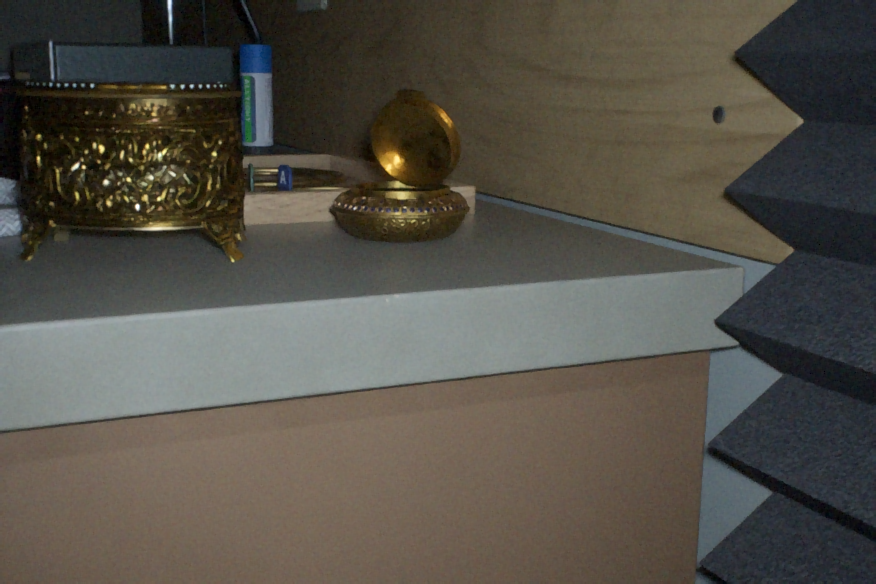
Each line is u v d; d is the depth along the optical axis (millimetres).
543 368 416
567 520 452
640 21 509
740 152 452
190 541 385
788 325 389
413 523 422
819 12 384
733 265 447
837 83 372
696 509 480
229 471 386
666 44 492
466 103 682
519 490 439
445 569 432
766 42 387
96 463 366
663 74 496
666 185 500
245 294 379
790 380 430
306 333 371
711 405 500
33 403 338
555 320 412
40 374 338
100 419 348
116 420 366
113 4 1679
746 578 417
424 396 413
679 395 464
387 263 442
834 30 365
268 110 870
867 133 383
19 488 357
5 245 474
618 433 454
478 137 670
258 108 865
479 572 439
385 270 427
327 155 782
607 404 449
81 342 341
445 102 710
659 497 470
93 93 417
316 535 405
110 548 374
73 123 424
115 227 427
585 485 452
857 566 394
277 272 420
